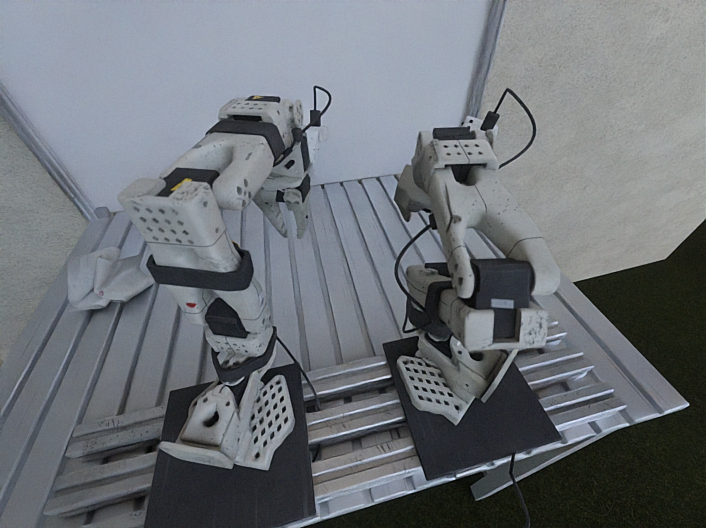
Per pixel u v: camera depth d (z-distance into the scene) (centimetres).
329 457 30.6
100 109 52.0
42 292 78.8
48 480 31.9
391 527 91.6
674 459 103.1
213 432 25.1
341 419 33.4
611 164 103.7
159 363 40.9
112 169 59.0
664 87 87.3
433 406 31.7
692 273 161.6
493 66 70.0
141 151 58.0
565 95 80.4
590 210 118.7
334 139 65.2
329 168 69.6
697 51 82.0
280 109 27.8
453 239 19.5
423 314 31.2
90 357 41.6
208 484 28.5
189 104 54.6
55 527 29.2
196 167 23.4
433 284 23.2
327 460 30.3
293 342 42.8
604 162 102.1
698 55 82.9
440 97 64.3
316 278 51.2
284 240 58.0
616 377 38.9
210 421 28.4
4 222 64.9
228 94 54.9
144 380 39.2
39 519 29.9
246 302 23.5
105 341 43.4
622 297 151.0
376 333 43.7
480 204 21.2
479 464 29.5
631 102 87.8
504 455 29.9
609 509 94.1
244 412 27.7
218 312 26.5
